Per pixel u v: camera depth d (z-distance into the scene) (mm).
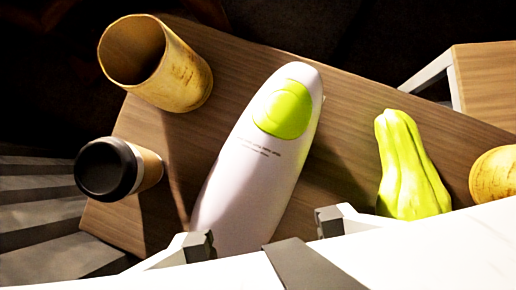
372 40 1340
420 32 1324
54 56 1470
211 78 392
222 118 394
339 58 1345
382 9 1347
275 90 259
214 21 930
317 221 126
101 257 357
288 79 263
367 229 105
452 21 1316
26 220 362
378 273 62
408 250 68
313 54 1357
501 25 1295
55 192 522
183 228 386
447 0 1325
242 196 251
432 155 368
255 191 250
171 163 394
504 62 530
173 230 387
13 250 316
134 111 405
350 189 373
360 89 382
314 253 66
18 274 257
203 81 363
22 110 1222
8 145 640
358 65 1336
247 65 396
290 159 257
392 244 72
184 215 387
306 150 272
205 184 273
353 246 74
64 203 468
